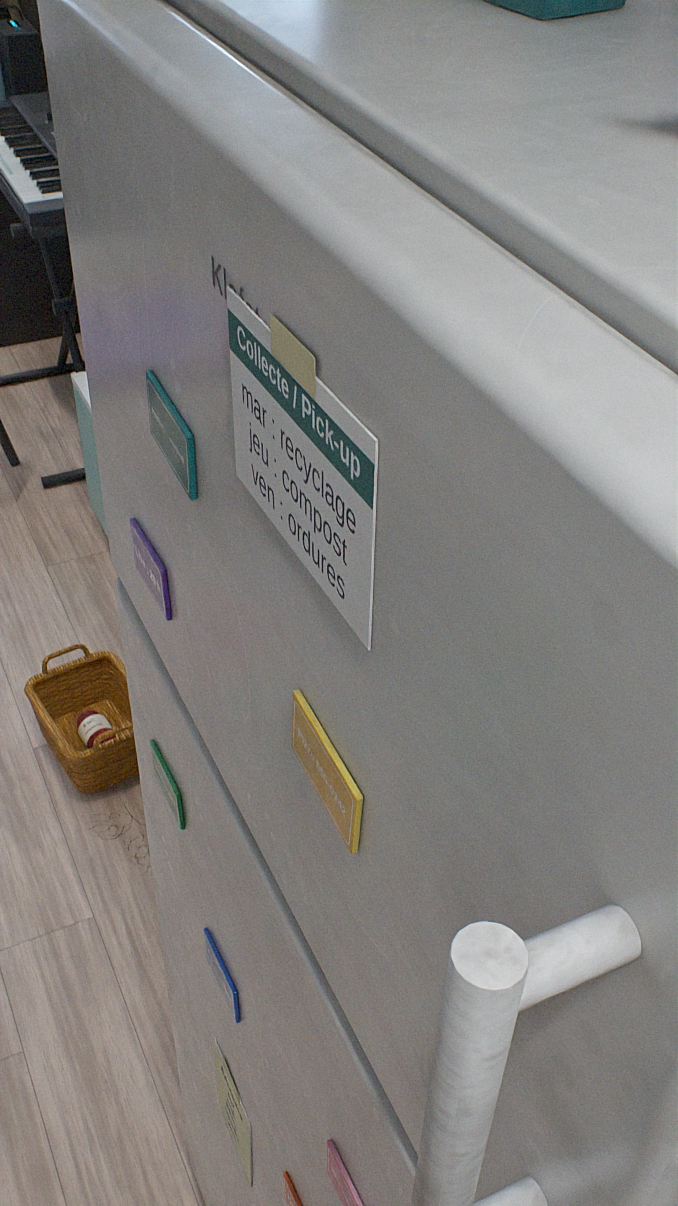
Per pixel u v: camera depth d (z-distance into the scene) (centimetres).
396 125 47.8
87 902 216.0
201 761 86.6
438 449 37.6
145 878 220.4
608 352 33.8
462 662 40.2
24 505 311.7
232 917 91.7
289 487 51.4
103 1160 180.0
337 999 70.7
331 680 53.7
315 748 57.4
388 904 54.8
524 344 34.0
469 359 34.5
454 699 41.6
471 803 42.7
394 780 49.5
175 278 59.6
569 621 32.9
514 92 51.3
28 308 374.0
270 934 80.5
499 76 53.0
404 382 38.5
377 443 41.7
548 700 35.3
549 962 33.0
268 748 67.5
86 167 70.5
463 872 45.2
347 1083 71.5
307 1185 92.7
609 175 43.7
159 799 109.8
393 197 42.5
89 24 62.1
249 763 72.8
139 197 61.7
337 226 41.1
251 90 51.8
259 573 59.8
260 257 47.7
